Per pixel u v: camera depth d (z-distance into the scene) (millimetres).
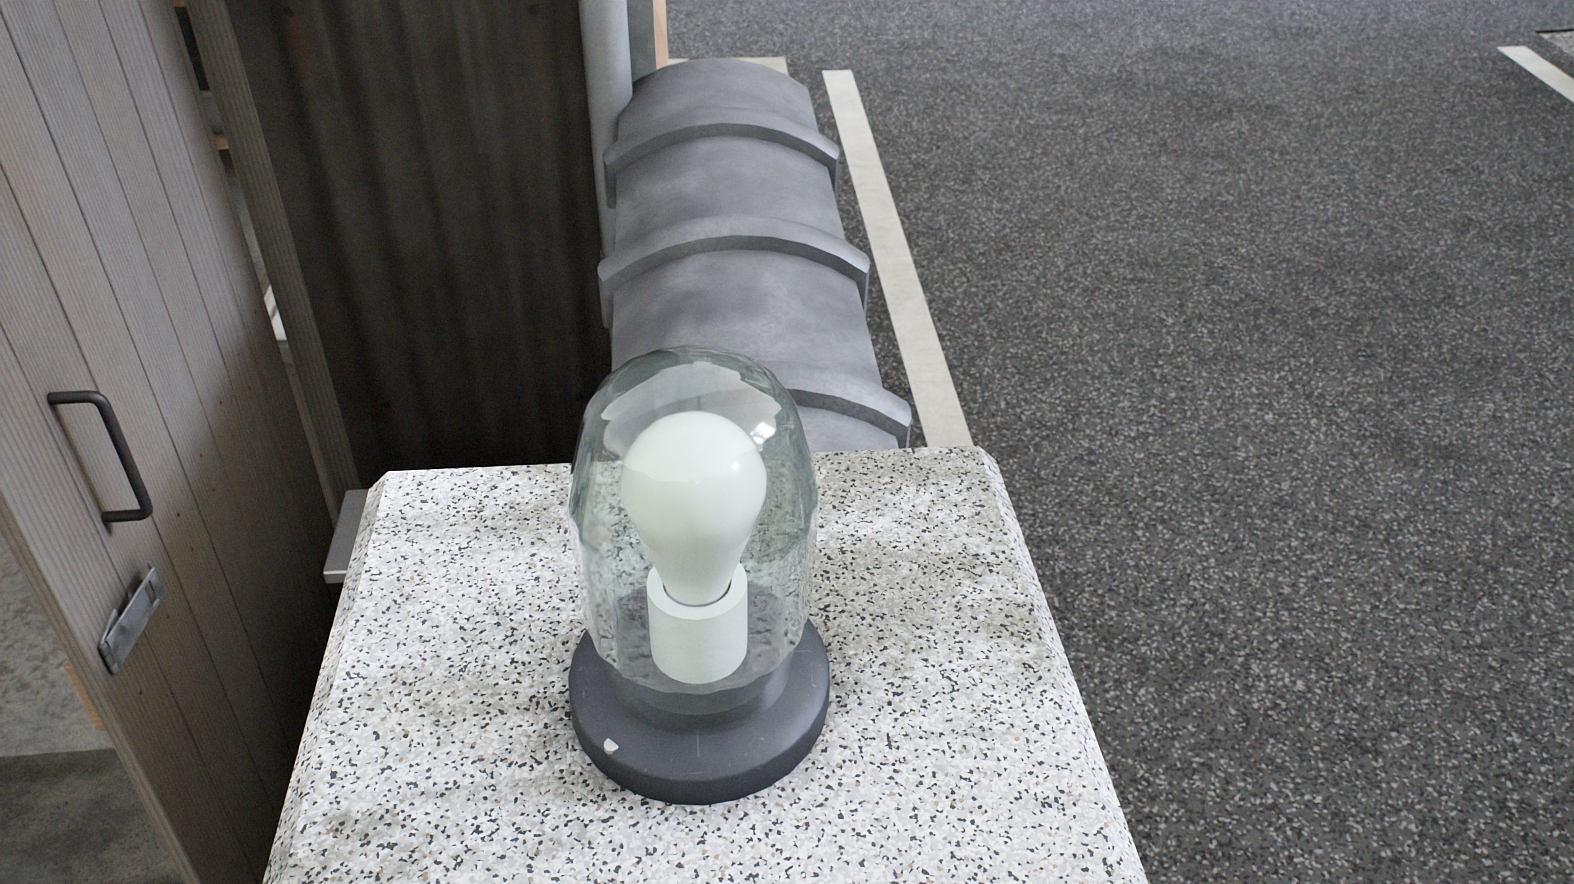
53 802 2354
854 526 633
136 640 1307
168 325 1447
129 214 1361
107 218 1304
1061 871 484
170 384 1440
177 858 1410
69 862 2258
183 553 1448
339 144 1699
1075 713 547
